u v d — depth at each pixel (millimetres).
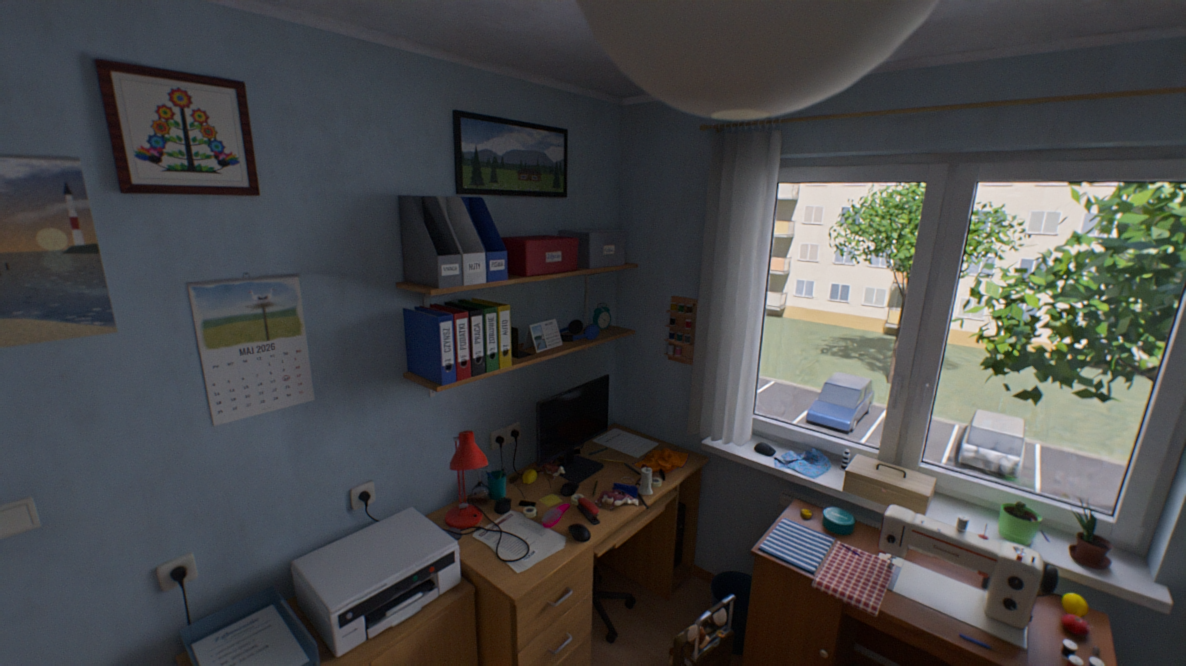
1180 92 1331
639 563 2712
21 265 1123
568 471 2406
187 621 1504
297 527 1708
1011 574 1501
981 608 1604
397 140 1731
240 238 1437
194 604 1511
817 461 2329
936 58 1712
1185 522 1531
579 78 2156
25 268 1129
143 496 1371
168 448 1395
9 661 1220
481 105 1956
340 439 1768
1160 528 1654
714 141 2158
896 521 1692
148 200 1271
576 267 2199
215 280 1406
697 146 2353
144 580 1405
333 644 1459
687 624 2479
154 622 1440
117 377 1286
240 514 1565
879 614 1604
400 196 1740
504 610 1699
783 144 2104
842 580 1722
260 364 1531
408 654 1602
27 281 1135
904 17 437
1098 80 1485
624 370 2888
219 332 1436
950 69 1706
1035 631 1521
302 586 1571
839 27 417
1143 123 1442
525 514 2065
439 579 1703
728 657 2013
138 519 1371
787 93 487
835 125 1965
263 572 1648
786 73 458
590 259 2262
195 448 1444
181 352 1379
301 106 1493
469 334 1822
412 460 2008
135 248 1269
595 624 2469
